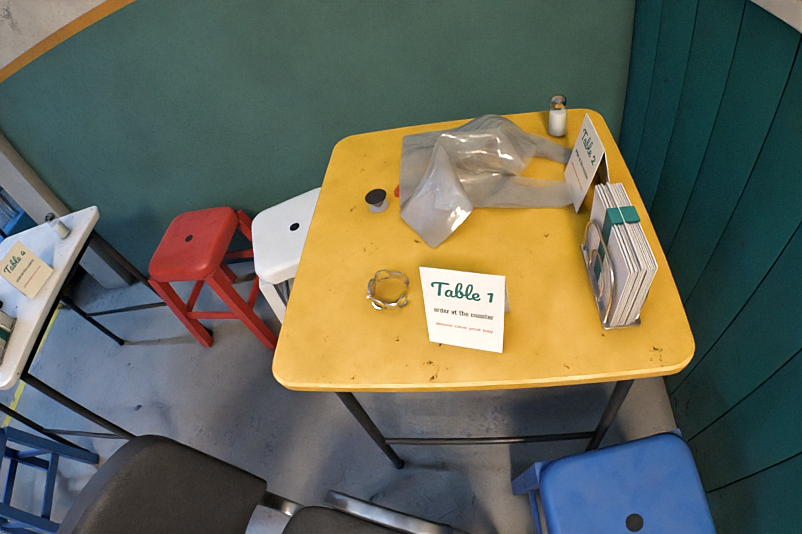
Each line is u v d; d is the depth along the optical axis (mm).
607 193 496
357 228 730
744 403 660
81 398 1508
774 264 565
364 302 624
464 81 1134
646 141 1041
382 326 590
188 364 1511
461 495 1029
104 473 429
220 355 1508
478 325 506
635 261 422
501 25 996
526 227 647
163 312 1728
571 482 618
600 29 976
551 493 615
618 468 611
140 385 1492
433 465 1101
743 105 581
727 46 583
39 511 1176
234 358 1485
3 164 1258
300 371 570
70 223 1044
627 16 936
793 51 424
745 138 596
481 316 494
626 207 466
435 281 485
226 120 1239
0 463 898
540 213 659
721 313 751
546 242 619
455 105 1197
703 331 836
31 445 1045
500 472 1046
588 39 1003
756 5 473
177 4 934
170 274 1206
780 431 537
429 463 1107
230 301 1271
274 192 1484
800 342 497
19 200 1418
